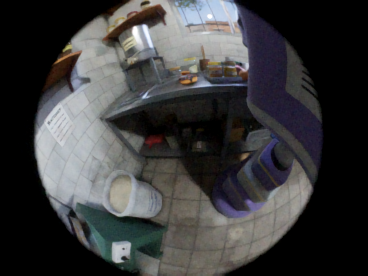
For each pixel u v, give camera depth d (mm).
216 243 348
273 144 260
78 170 342
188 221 608
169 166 1121
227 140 636
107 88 644
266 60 66
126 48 390
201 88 374
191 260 229
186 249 361
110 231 168
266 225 241
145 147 1175
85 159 431
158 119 1372
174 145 991
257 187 260
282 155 169
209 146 945
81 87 352
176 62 752
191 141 1057
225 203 527
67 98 243
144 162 1161
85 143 451
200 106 1120
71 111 307
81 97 379
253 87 137
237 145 848
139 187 552
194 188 854
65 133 263
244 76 334
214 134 1040
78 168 347
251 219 401
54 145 157
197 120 1290
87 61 299
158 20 345
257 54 75
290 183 363
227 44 487
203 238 432
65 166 230
